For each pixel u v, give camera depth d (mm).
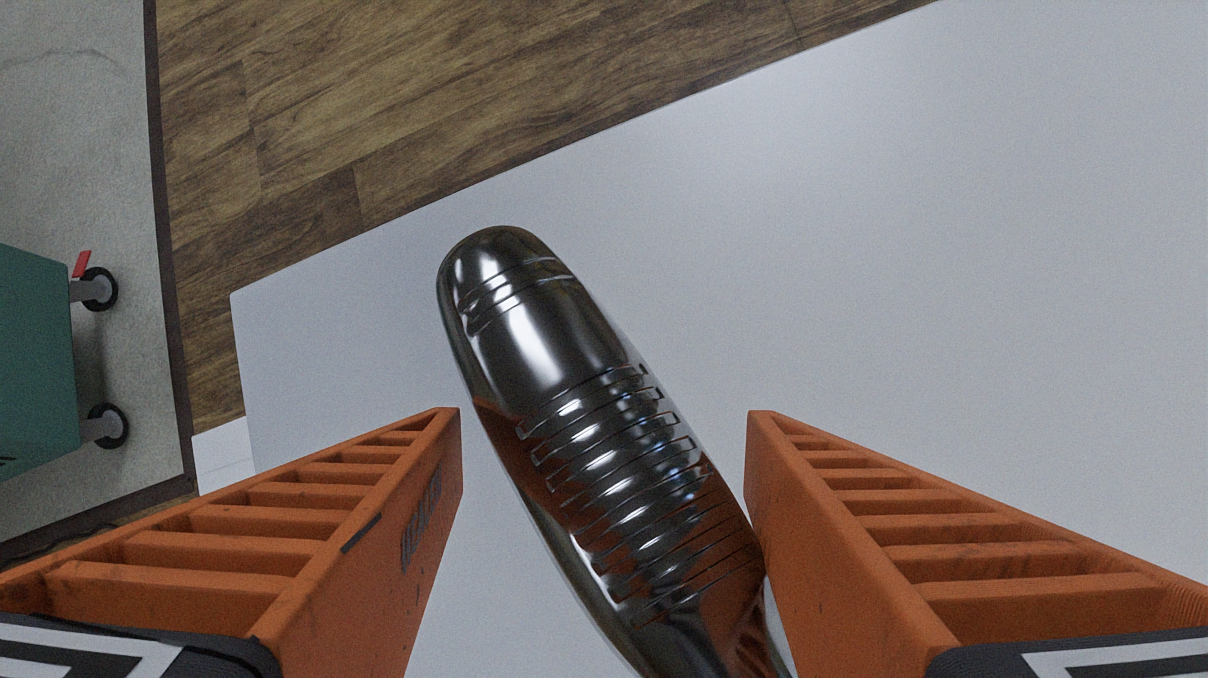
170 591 69
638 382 130
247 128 1439
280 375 320
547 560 274
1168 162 237
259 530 87
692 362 271
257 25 1484
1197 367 225
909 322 253
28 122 1665
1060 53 253
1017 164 251
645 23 1234
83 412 1445
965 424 243
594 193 293
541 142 1249
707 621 116
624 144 293
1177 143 237
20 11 1770
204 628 70
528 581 274
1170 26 243
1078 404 234
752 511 136
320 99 1398
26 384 1187
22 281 1236
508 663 271
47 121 1641
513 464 129
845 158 268
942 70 264
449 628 280
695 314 274
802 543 101
